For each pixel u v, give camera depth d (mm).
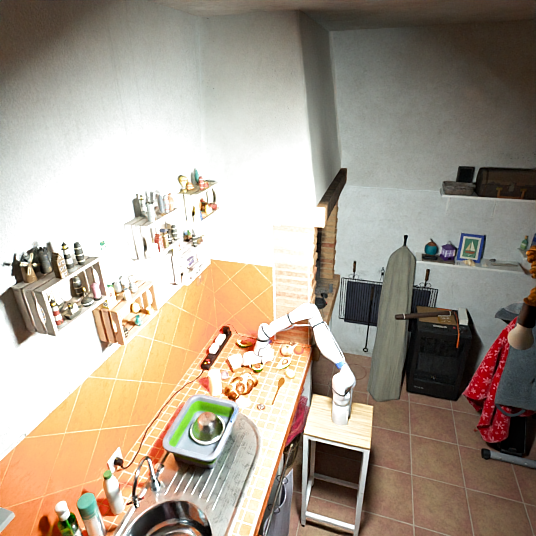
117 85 1537
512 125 2699
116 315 1504
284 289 2505
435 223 3145
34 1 1156
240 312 2683
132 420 1881
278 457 1867
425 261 3112
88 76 1387
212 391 2205
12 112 1125
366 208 3264
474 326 3423
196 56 2112
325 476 2581
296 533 2378
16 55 1119
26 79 1156
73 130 1349
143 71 1685
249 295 2597
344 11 2014
